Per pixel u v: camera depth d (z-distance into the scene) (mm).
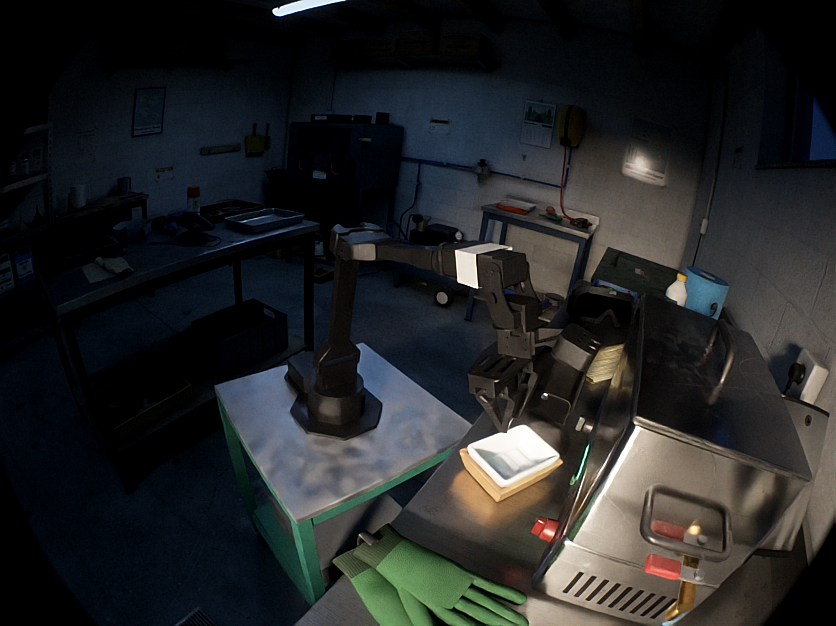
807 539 305
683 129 2288
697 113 2175
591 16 2071
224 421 957
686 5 1319
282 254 3982
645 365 335
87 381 1009
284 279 3492
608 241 2920
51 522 919
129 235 1393
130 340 2245
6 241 1501
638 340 396
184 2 1816
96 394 1330
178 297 2918
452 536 463
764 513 218
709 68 1886
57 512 978
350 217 4062
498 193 3235
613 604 328
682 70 2091
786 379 608
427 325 3016
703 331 436
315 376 902
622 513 290
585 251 2988
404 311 3185
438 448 861
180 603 905
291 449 792
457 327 3047
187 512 1266
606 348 973
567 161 2856
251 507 1135
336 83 3572
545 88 2704
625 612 324
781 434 245
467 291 3588
